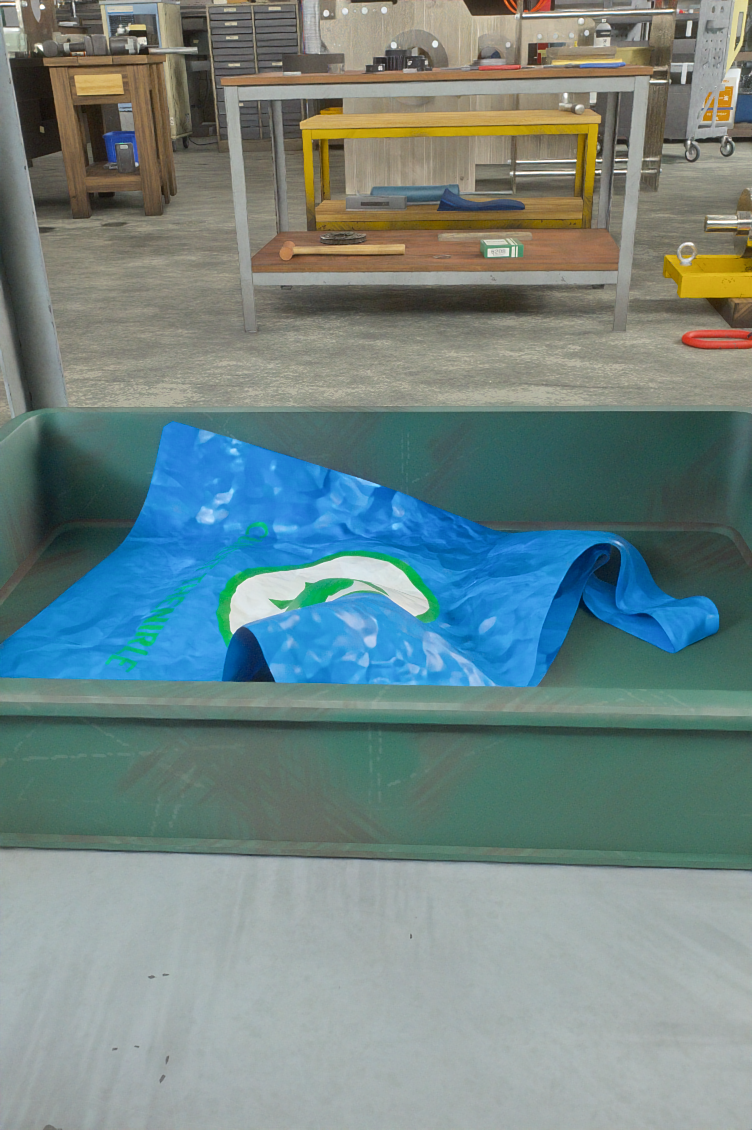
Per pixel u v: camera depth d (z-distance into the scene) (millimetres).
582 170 3522
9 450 738
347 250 2446
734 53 5607
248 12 6539
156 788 475
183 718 434
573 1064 390
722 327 2382
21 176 859
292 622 523
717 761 443
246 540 782
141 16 4455
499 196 4553
